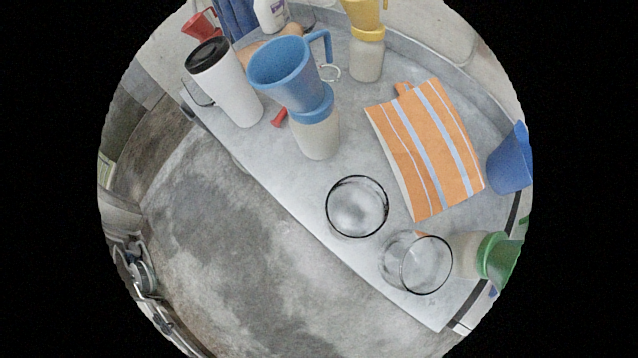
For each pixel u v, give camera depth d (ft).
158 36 1.978
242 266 3.820
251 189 4.292
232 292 3.666
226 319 3.471
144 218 4.534
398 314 3.118
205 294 3.698
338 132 1.124
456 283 0.783
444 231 0.885
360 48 1.323
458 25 0.642
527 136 0.535
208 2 2.128
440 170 0.952
